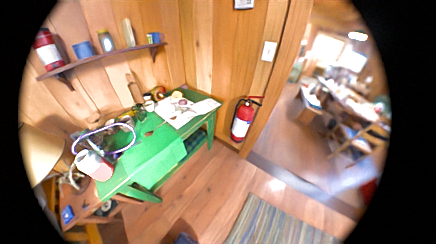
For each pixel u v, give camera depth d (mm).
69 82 407
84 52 358
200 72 992
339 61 2228
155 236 621
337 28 1803
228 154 1288
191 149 1054
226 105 1001
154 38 629
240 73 735
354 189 681
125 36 533
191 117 719
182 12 728
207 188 974
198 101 887
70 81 410
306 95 1728
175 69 1024
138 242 562
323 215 611
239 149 1222
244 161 1203
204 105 836
